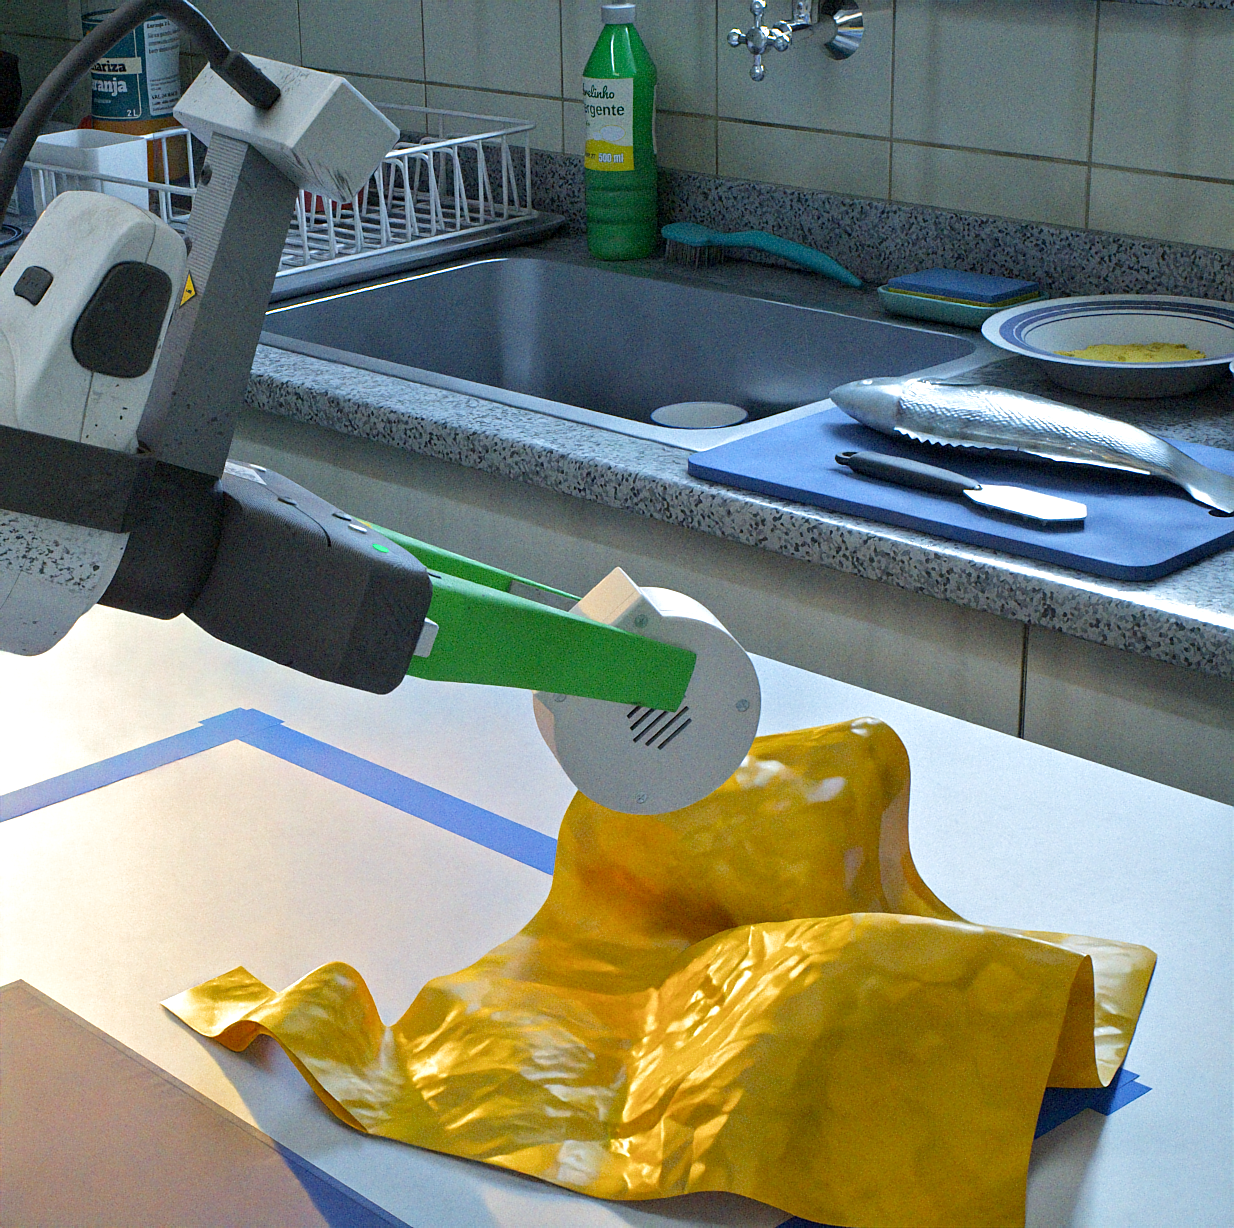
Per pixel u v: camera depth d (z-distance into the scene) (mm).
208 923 1151
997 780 1248
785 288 2235
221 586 737
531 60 2496
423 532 2006
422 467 1983
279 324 2259
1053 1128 958
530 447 1838
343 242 2396
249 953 1122
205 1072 1030
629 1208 924
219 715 1378
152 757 1329
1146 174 2013
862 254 2233
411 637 727
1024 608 1536
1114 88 2010
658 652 813
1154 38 1970
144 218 699
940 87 2137
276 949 1125
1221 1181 919
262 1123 991
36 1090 1017
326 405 2003
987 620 1600
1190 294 1995
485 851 1205
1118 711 1543
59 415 696
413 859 1201
